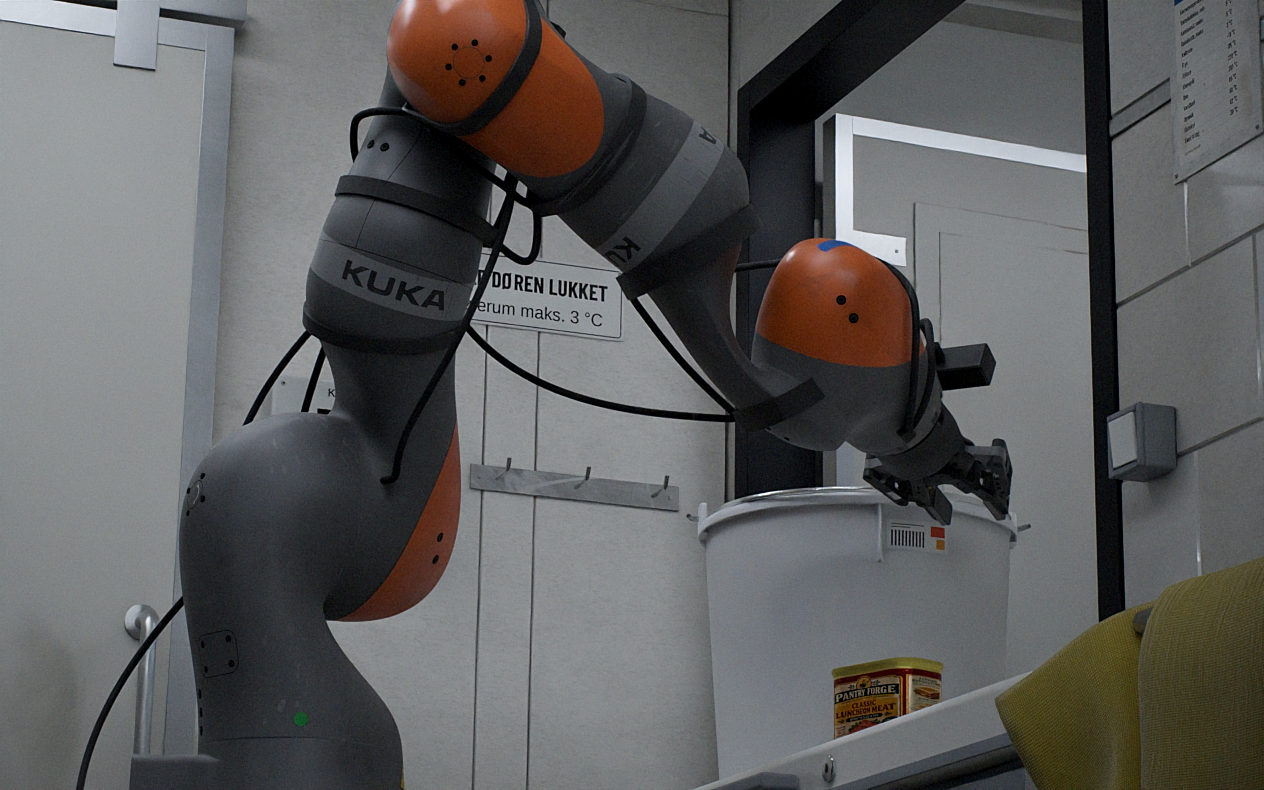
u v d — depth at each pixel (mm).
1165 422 3338
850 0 4315
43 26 4286
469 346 4468
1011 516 3020
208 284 4264
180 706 4096
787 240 4592
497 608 4377
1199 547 3273
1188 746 1742
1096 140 3582
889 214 4609
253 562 2538
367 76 4528
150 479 4167
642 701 4411
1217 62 3344
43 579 4084
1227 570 1763
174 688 4100
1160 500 3356
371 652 4299
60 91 4271
